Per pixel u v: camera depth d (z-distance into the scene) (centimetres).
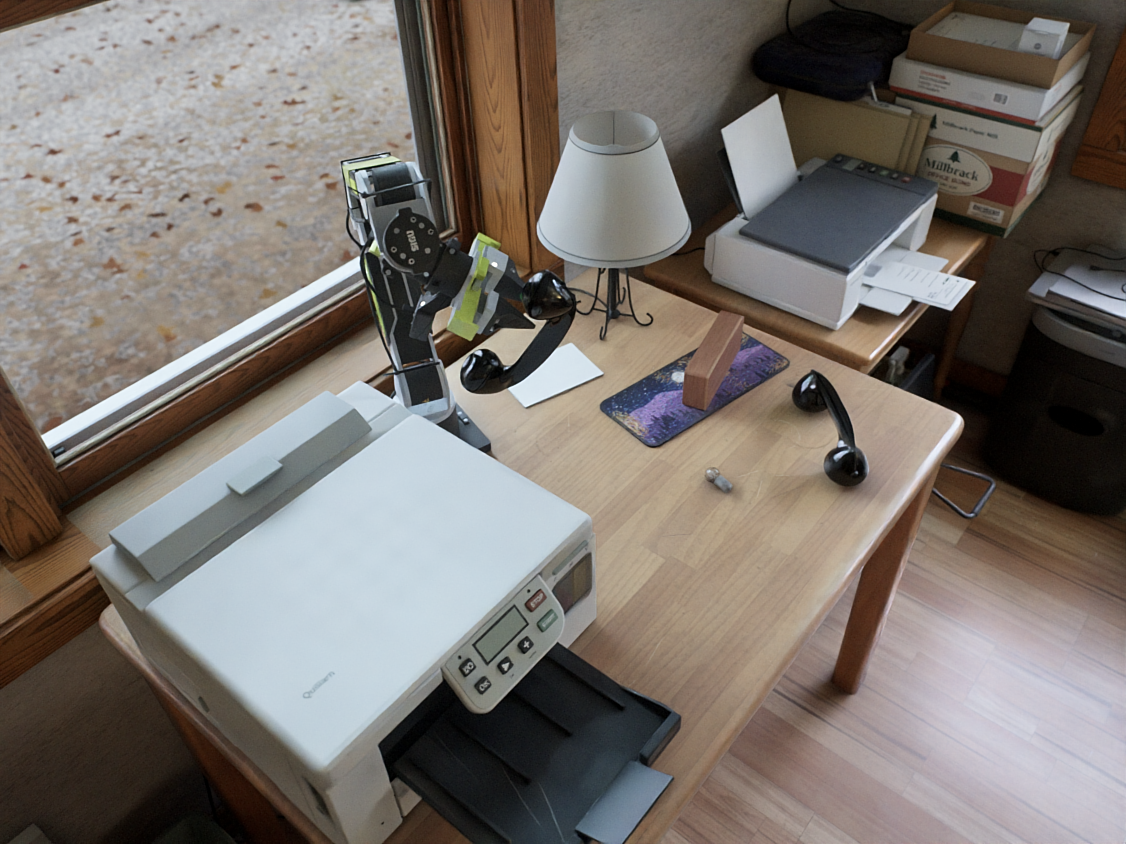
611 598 120.6
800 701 191.0
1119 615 204.3
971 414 254.0
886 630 203.2
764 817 173.5
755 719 188.3
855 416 145.1
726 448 140.7
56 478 129.9
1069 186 213.9
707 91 197.1
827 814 173.5
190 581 99.5
